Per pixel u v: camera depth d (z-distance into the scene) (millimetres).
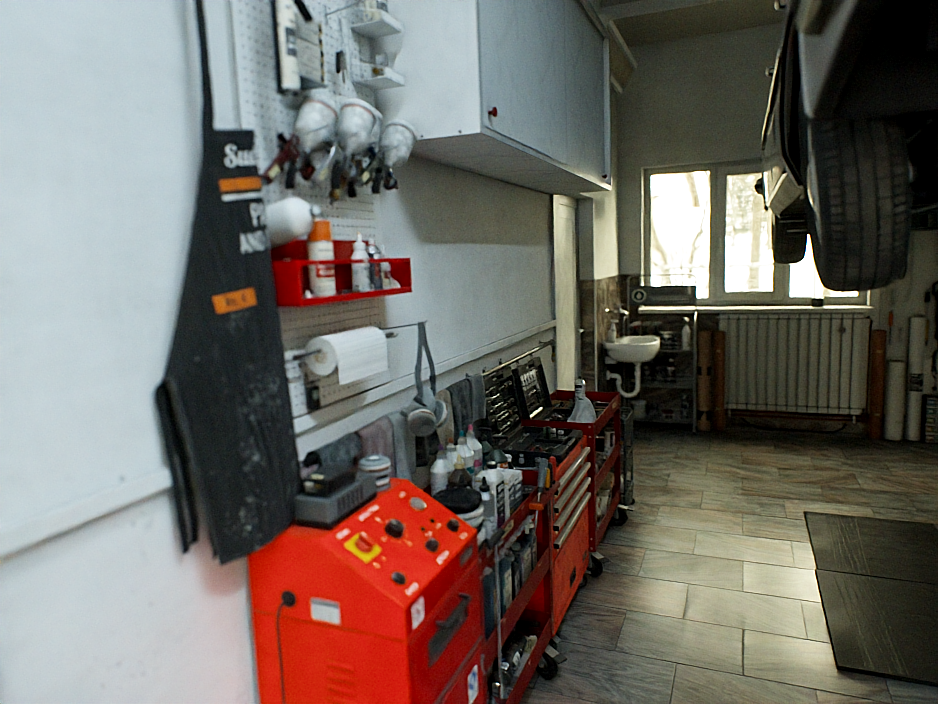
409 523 1694
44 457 1130
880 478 4675
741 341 5973
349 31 1933
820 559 3460
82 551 1198
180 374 1331
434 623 1556
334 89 1876
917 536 3686
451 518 1762
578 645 2816
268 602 1564
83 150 1188
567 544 2896
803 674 2568
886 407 5590
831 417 5885
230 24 1504
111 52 1238
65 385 1163
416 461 2261
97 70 1212
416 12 2011
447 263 2670
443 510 1818
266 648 1586
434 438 2362
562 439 3191
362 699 1495
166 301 1365
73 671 1185
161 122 1347
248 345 1426
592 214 5291
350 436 1880
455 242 2742
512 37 2265
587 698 2478
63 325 1158
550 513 2488
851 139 1560
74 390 1179
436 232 2569
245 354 1421
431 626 1541
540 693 2516
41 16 1114
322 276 1671
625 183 6296
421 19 2008
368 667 1476
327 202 1852
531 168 2842
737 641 2800
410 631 1445
